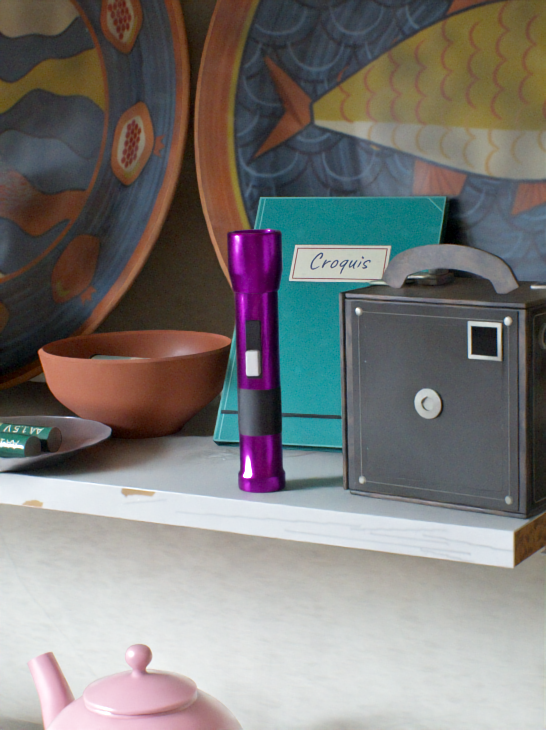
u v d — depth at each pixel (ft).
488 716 3.536
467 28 3.225
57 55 3.727
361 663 3.675
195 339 3.462
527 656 3.467
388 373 2.687
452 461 2.640
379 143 3.310
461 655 3.546
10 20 3.799
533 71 3.154
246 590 3.800
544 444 2.607
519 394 2.553
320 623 3.713
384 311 2.674
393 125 3.296
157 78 3.506
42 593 4.111
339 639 3.694
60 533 4.051
